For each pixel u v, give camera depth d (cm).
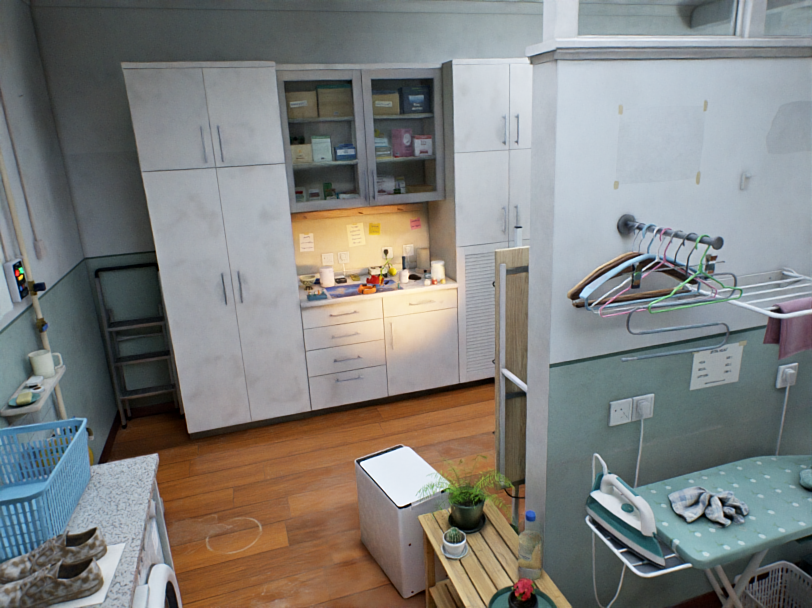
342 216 413.8
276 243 351.9
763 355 200.0
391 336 393.0
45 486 140.5
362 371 393.2
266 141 334.5
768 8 399.3
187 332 349.4
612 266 161.4
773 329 159.8
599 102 154.2
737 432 206.3
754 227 183.1
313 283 394.6
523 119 381.0
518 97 375.8
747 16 165.2
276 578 254.0
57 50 338.0
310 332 374.0
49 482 142.6
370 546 263.1
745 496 169.6
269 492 315.6
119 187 367.2
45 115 329.7
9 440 171.0
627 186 164.1
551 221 159.5
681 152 166.7
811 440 220.7
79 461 167.1
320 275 398.8
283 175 342.6
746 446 209.9
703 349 154.8
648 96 158.4
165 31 352.4
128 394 390.5
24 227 271.1
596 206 162.6
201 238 337.5
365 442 362.0
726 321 190.2
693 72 160.8
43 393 234.8
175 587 186.7
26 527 140.3
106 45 344.9
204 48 361.4
